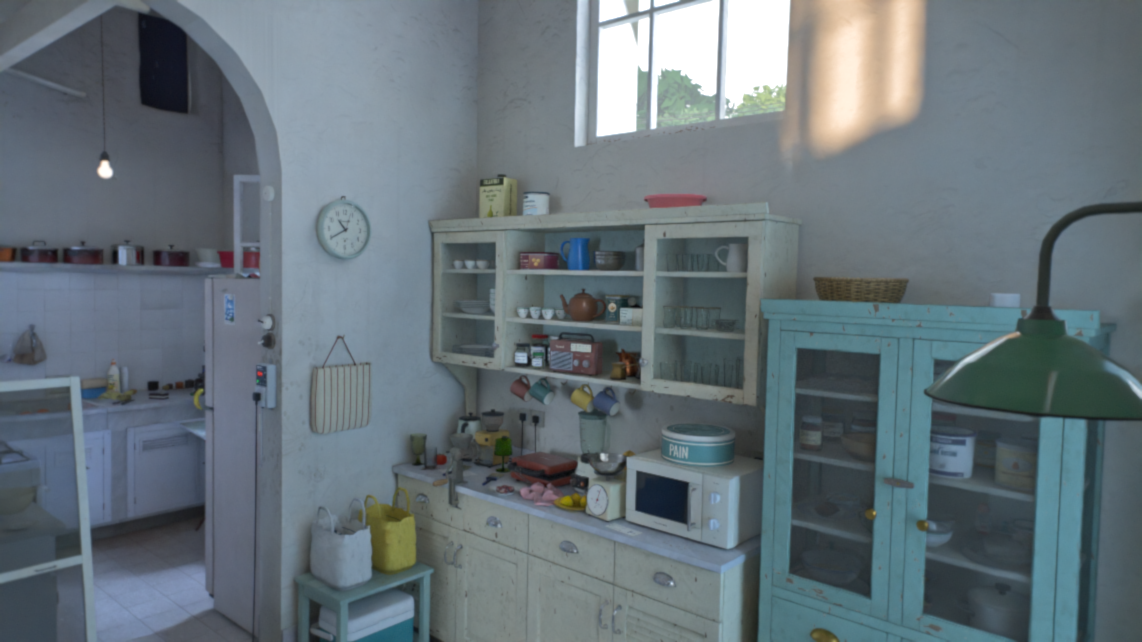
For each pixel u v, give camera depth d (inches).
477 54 164.23
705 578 105.61
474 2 162.86
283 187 132.84
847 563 96.88
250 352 148.79
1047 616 82.50
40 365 211.52
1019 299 90.22
